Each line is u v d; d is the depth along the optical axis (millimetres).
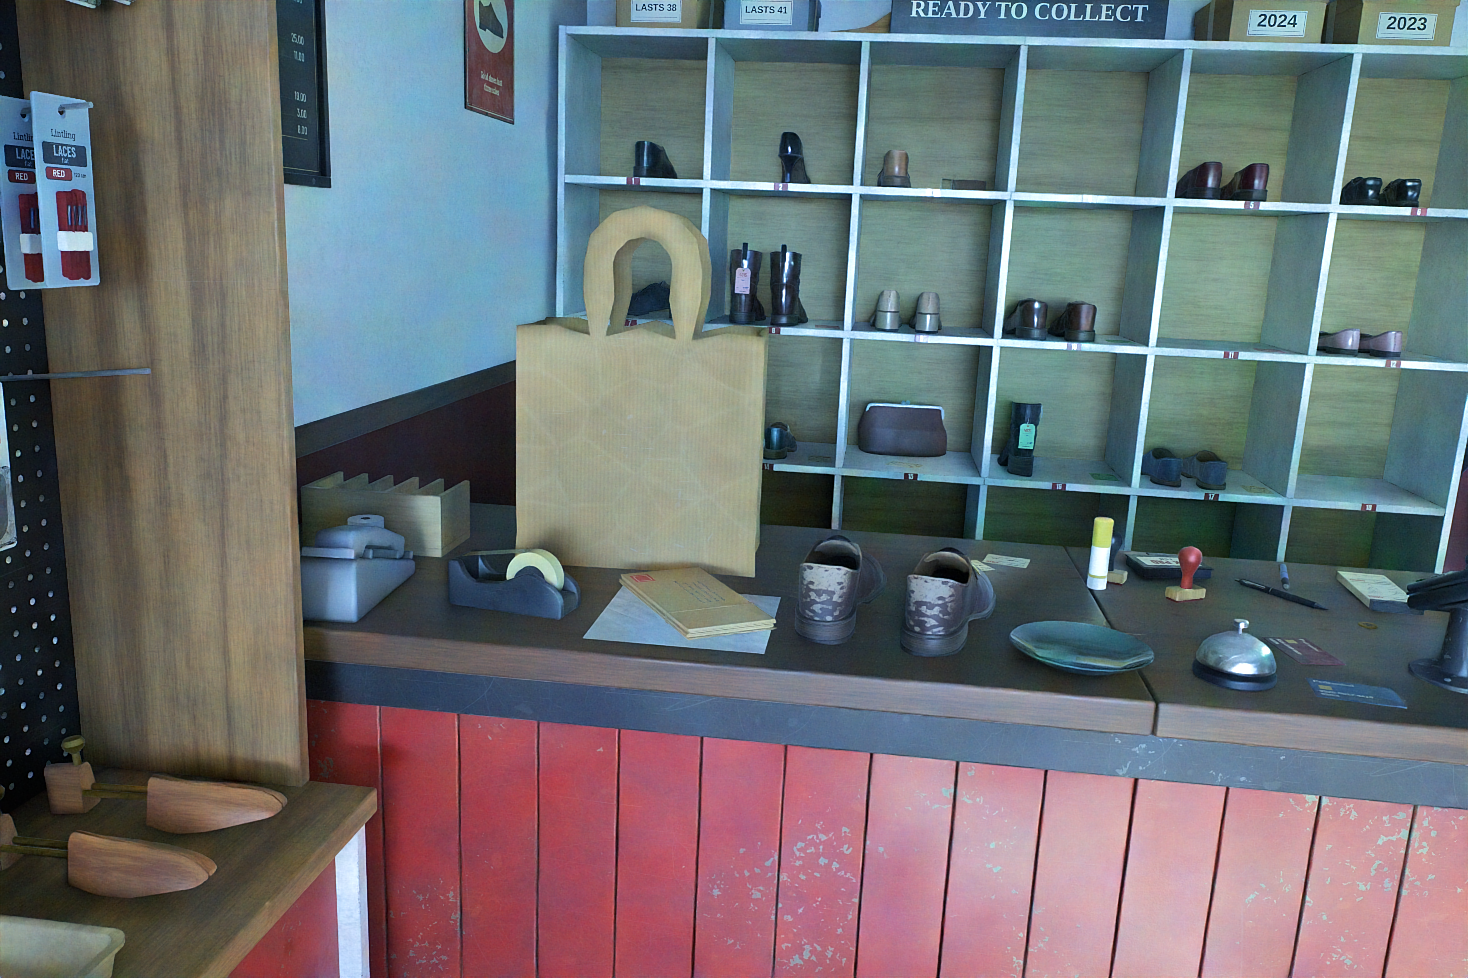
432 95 2063
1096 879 1238
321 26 1621
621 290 1602
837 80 2974
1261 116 2865
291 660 1149
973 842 1246
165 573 1146
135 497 1132
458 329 2271
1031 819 1232
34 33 1045
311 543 1555
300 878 1033
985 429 2774
